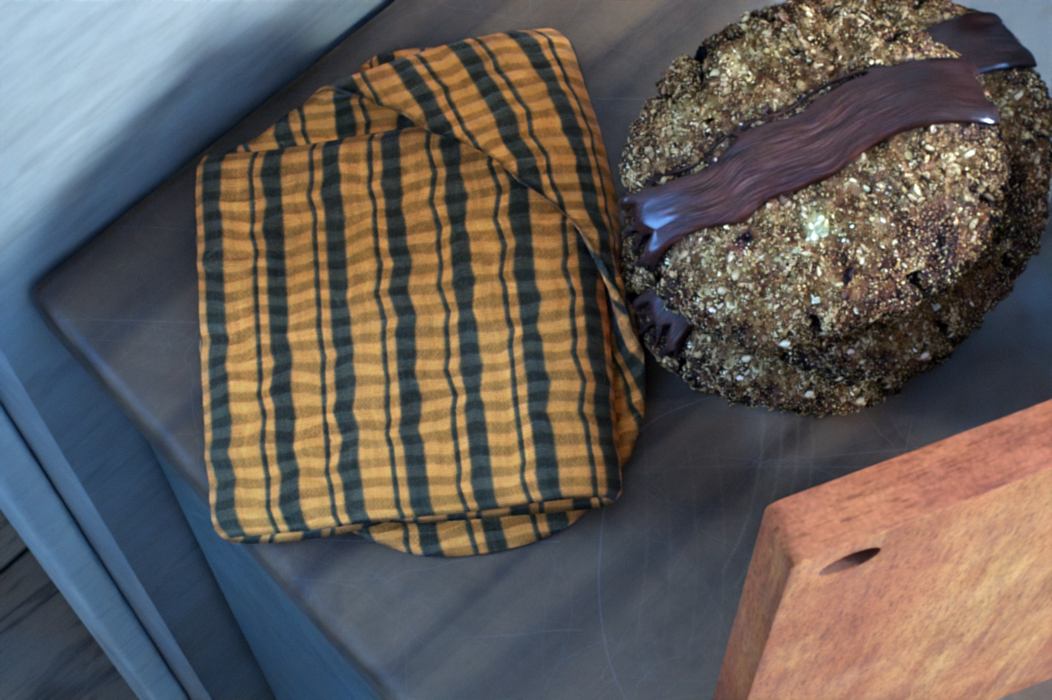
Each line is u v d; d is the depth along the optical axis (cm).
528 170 56.7
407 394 56.4
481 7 61.6
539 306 56.5
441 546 56.3
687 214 49.5
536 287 56.6
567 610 56.0
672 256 49.8
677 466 57.3
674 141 50.2
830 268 48.8
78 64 53.3
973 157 48.7
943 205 48.6
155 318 58.7
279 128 59.4
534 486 55.3
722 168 49.4
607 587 56.2
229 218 58.5
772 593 37.5
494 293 56.8
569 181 57.0
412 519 56.3
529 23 61.5
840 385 56.8
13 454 78.9
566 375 55.9
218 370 57.0
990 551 39.6
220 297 57.7
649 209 49.9
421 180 58.0
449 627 55.9
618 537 56.7
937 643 45.5
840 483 35.7
